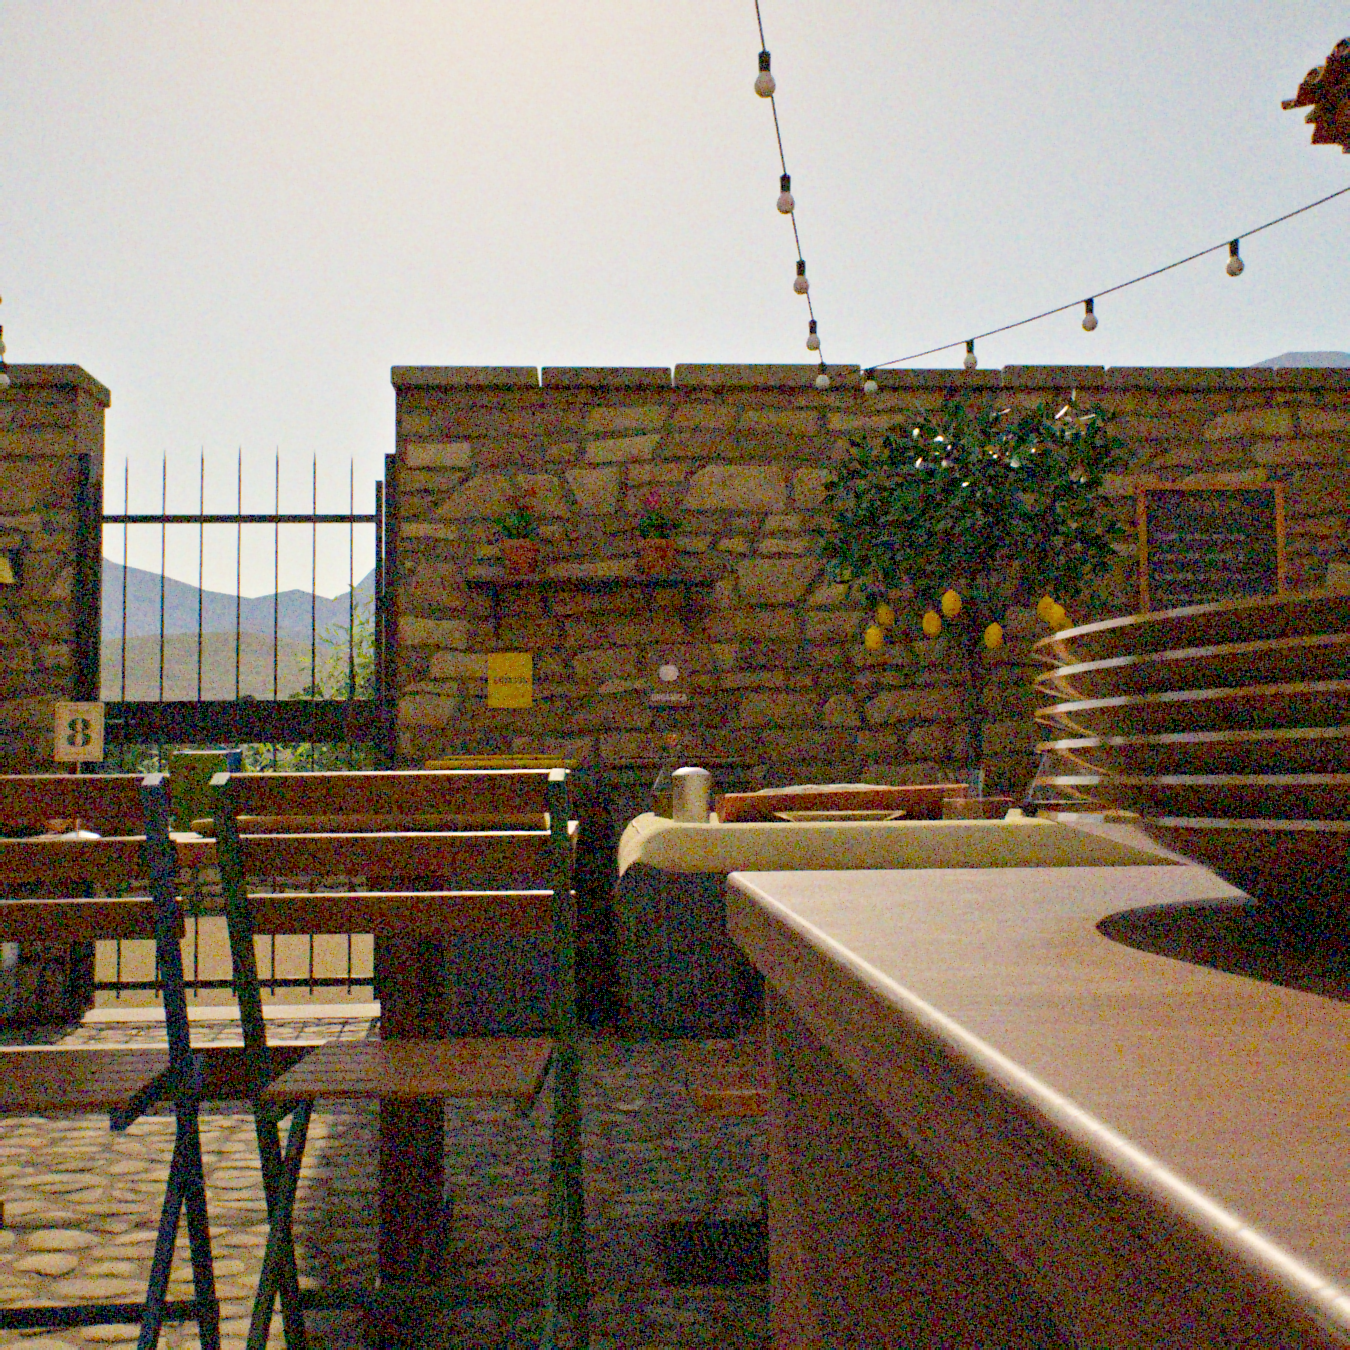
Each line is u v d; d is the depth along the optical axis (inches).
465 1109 148.03
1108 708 10.80
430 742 210.57
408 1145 90.99
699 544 214.26
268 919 72.02
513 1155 130.04
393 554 212.69
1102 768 12.17
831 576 190.08
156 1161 129.23
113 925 70.42
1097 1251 4.93
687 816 99.22
